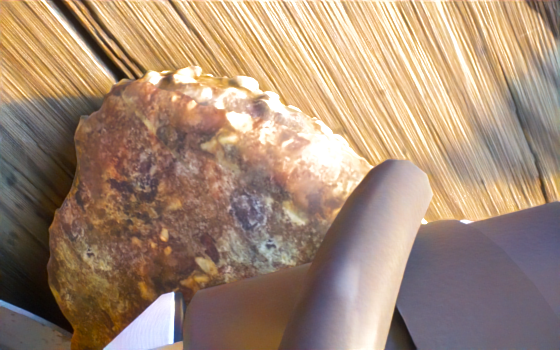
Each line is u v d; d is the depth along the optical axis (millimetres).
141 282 141
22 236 177
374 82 140
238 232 123
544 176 158
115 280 144
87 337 158
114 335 152
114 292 146
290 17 130
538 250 51
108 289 146
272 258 123
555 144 151
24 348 187
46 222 173
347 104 144
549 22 130
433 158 155
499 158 154
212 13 130
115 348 117
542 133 149
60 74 141
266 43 134
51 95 145
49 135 152
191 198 125
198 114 118
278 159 115
